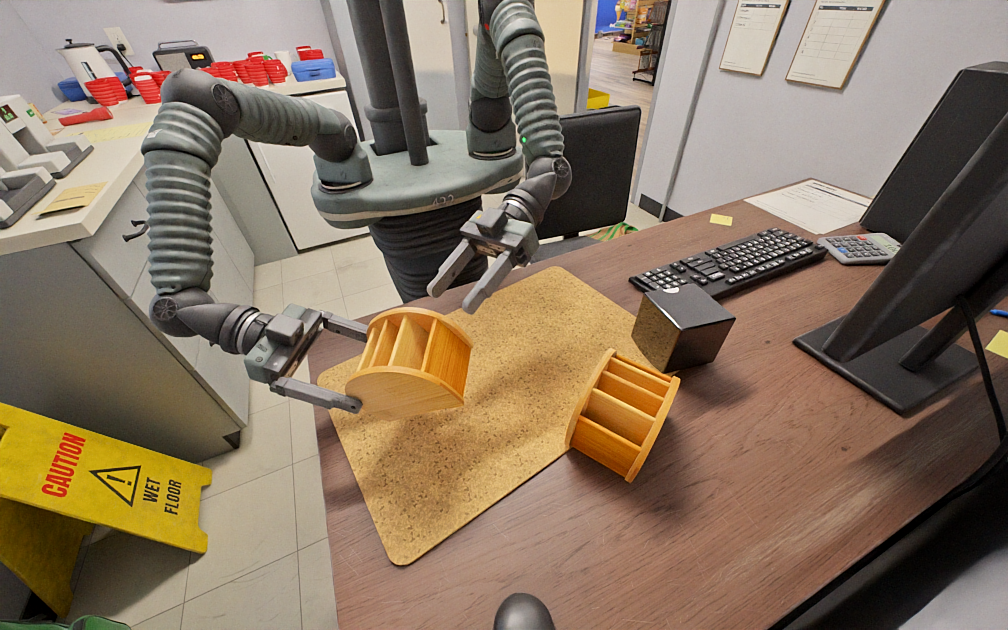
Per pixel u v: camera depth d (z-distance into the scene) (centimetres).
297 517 121.0
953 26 116.6
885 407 56.5
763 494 48.3
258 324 49.6
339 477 53.0
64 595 104.4
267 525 119.7
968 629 34.0
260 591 106.6
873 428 54.1
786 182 173.3
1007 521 55.9
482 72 77.7
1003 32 108.9
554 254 141.2
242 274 190.3
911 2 122.7
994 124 69.6
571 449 54.2
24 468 85.0
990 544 51.3
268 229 223.4
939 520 89.5
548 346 68.7
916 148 79.6
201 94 52.3
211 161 53.3
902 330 48.5
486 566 44.1
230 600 105.4
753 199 106.8
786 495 48.1
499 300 79.2
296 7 212.8
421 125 92.3
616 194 144.8
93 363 101.2
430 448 55.0
